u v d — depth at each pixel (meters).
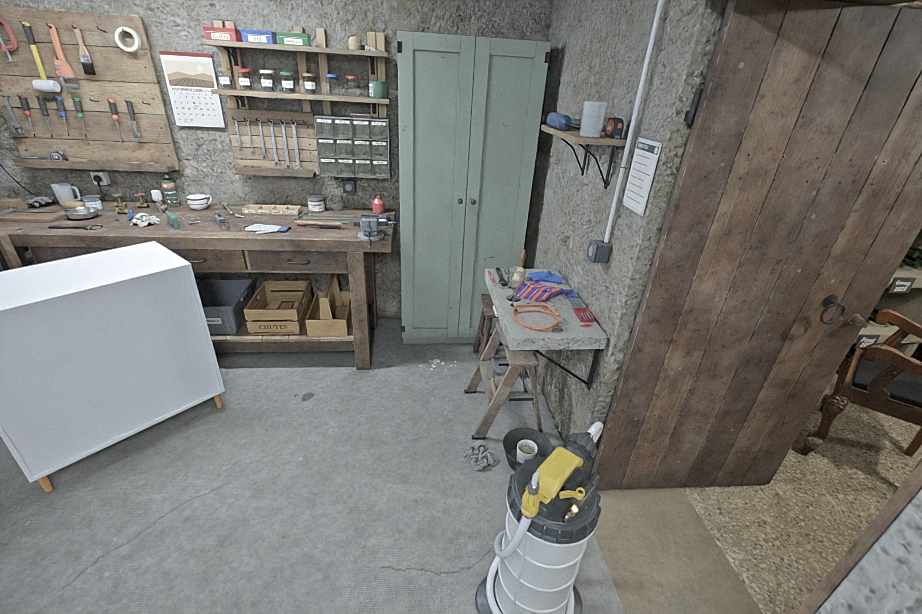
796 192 1.361
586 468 2.017
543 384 2.589
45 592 1.502
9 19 2.186
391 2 2.355
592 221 1.879
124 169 2.495
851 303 1.592
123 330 1.848
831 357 1.715
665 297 1.512
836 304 1.544
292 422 2.292
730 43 1.140
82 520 1.742
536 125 2.359
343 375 2.673
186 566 1.606
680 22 1.252
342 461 2.080
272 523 1.776
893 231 1.458
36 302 1.582
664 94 1.348
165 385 2.070
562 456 1.233
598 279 1.805
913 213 1.431
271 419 2.303
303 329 2.694
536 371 2.742
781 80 1.195
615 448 1.871
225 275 3.015
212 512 1.805
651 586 1.634
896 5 1.682
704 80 1.240
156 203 2.517
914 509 0.638
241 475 1.977
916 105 1.259
